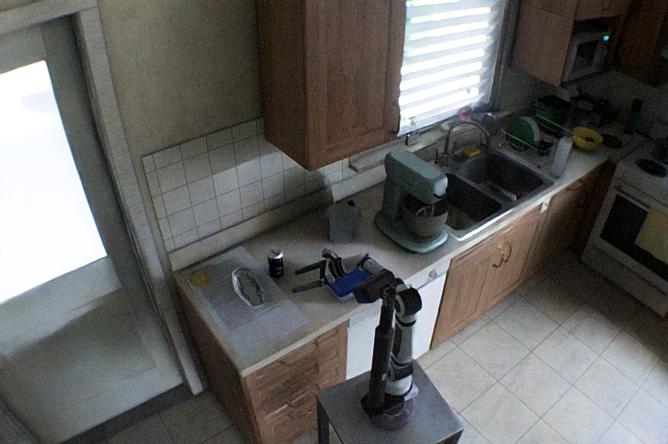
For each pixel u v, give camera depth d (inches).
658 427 89.40
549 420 93.51
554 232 116.27
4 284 63.83
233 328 68.75
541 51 97.16
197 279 75.92
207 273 77.57
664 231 102.28
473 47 100.17
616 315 116.11
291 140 68.83
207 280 75.85
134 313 82.69
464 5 91.32
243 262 79.75
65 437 86.61
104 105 56.38
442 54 95.51
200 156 70.09
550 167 105.01
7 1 42.65
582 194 115.99
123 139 60.57
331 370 80.82
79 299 73.63
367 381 62.28
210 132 69.33
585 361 105.15
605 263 123.67
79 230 68.34
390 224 85.70
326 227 87.15
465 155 106.91
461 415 95.69
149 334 87.56
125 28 53.27
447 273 89.12
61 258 68.54
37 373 74.91
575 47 91.84
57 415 82.44
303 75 59.50
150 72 58.58
